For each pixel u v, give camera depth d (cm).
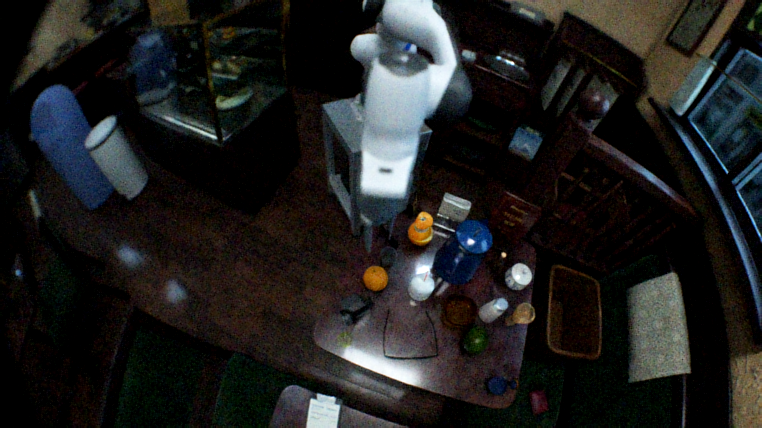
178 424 38.0
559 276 98.9
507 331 76.6
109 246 86.3
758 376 28.6
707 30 65.7
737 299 45.7
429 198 181.0
